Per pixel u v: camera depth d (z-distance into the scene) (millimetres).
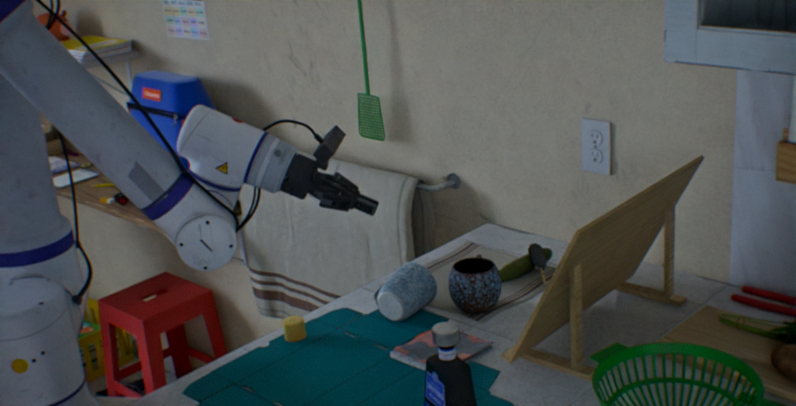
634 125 2008
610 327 1841
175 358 3546
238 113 2918
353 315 1959
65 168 3467
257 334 3218
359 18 2392
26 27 1525
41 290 1671
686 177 1824
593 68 2033
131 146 1606
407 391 1682
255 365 1804
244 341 3286
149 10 3071
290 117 2758
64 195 3245
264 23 2710
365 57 2419
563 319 1810
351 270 2602
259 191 1894
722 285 1965
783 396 1579
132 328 3140
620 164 2060
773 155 1825
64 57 1560
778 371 1631
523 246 2217
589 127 2078
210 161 1785
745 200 1891
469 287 1885
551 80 2114
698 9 1516
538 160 2205
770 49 1454
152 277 3386
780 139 1807
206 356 3439
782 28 1673
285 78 2720
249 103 2867
